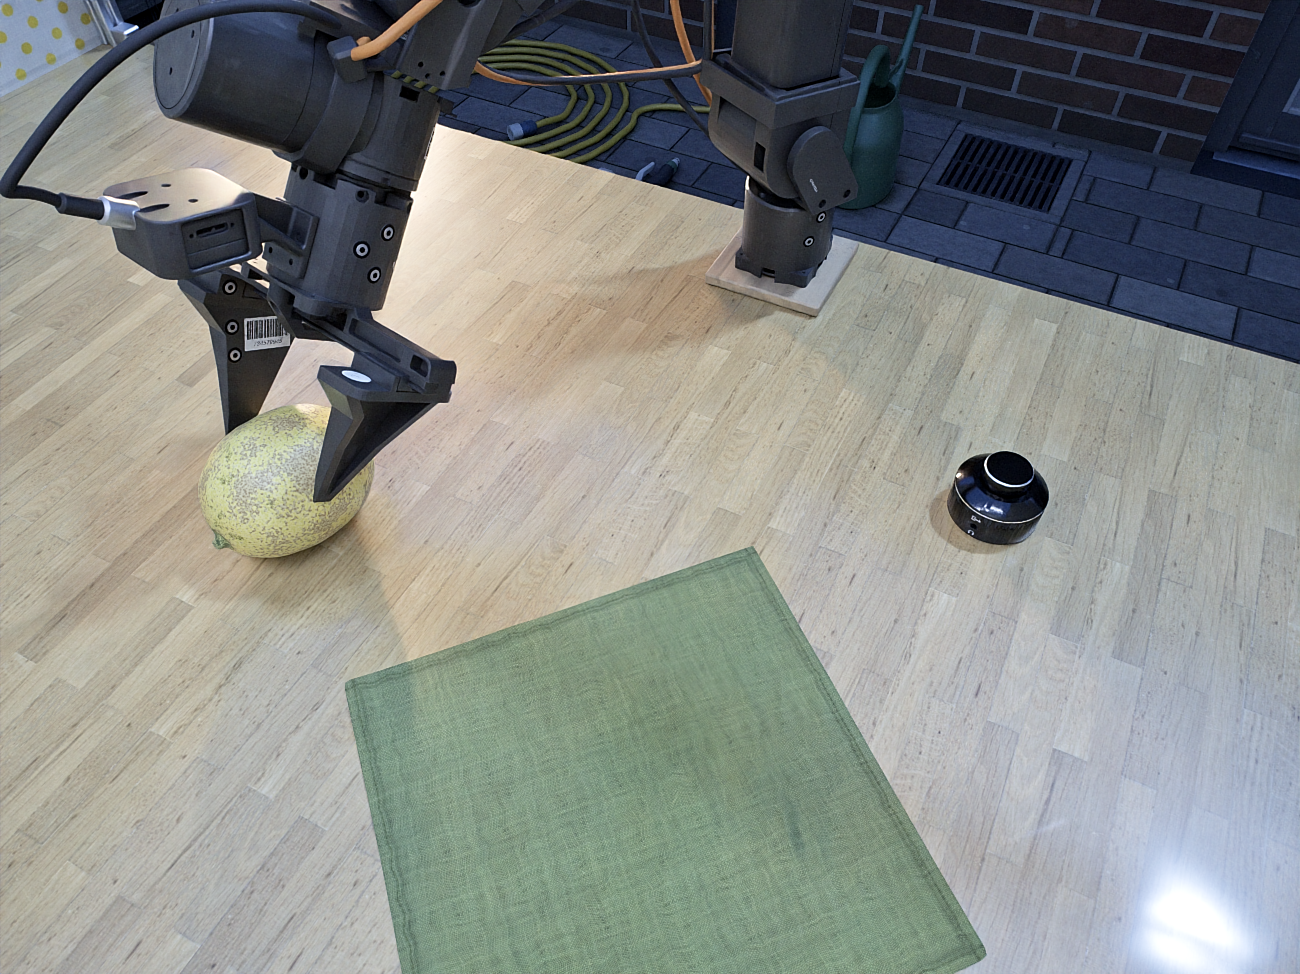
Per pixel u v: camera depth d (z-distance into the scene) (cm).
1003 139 217.6
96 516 53.8
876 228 195.5
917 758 44.1
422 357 43.1
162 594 50.3
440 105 44.4
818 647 48.0
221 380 50.0
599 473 55.6
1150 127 206.3
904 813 42.3
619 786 43.2
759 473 55.5
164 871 41.1
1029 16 202.3
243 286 48.5
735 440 57.3
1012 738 44.7
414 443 57.3
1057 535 52.5
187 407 59.4
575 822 42.2
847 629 48.7
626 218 72.2
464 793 43.1
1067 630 48.5
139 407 59.4
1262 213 198.2
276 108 38.9
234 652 48.0
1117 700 46.0
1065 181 206.3
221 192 39.4
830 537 52.5
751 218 63.4
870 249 69.5
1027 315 64.6
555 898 40.1
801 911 39.7
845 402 59.3
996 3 203.9
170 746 44.8
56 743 44.9
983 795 43.0
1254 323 175.5
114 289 67.1
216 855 41.5
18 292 67.0
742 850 41.3
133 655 48.0
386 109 42.0
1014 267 186.8
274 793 43.3
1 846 41.8
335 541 52.5
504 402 59.5
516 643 48.1
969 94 219.4
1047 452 56.4
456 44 40.5
